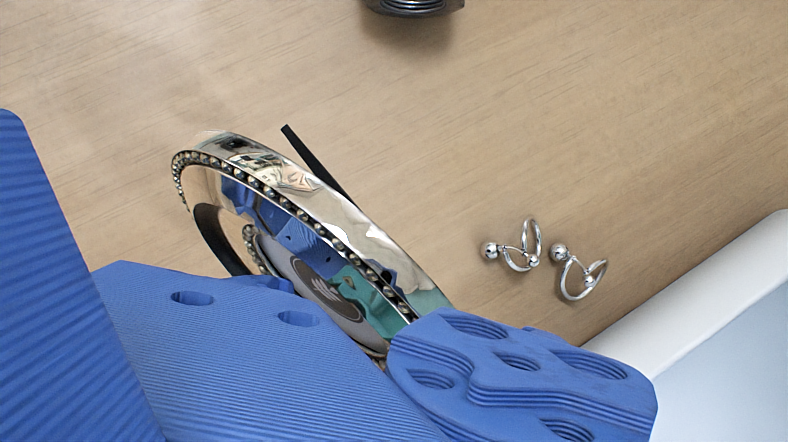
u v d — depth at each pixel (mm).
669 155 250
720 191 259
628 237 247
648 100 246
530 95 231
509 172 230
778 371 269
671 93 249
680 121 251
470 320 55
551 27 232
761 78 262
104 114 190
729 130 259
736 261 235
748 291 209
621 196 245
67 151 188
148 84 193
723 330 259
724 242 261
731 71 258
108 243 192
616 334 230
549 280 237
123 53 191
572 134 237
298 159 208
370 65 213
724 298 213
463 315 54
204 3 197
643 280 250
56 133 186
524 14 229
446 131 222
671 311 224
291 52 205
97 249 191
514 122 230
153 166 195
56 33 185
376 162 216
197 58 197
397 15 212
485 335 55
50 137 186
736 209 262
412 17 214
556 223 237
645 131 247
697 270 246
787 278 207
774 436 270
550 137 234
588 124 239
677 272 254
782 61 265
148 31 192
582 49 237
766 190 266
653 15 245
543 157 234
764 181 265
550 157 235
